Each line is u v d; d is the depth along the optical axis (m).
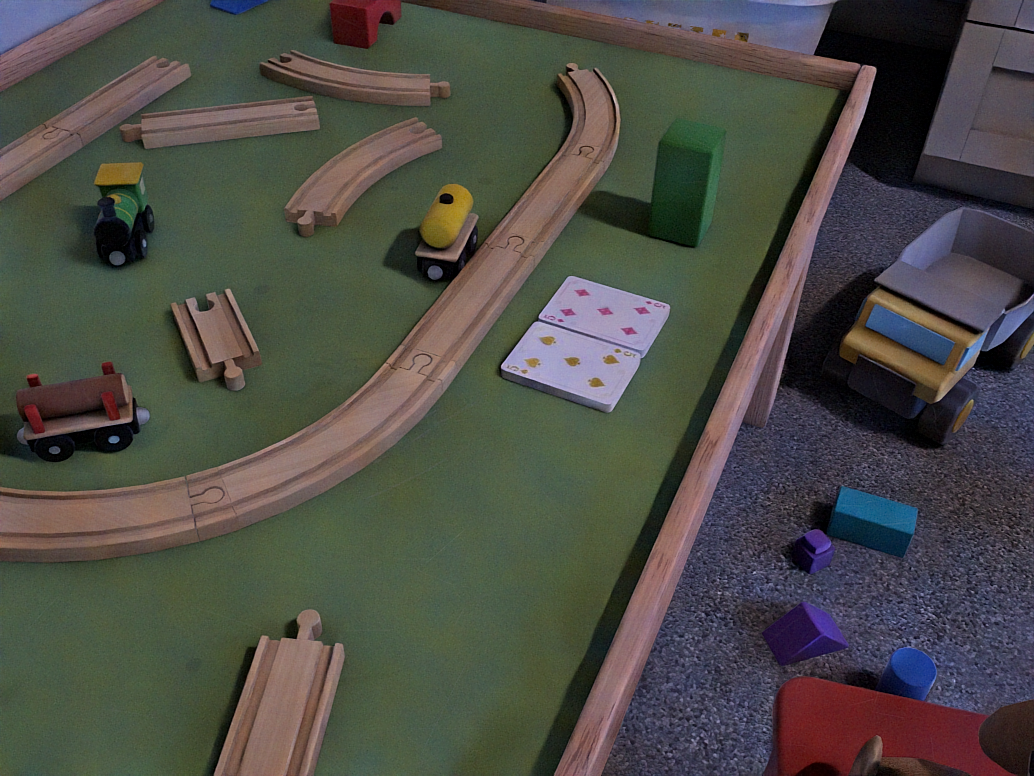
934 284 1.140
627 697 0.487
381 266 0.732
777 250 0.757
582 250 0.752
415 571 0.535
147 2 1.052
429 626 0.510
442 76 0.954
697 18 1.533
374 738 0.465
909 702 0.616
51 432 0.571
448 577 0.532
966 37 1.373
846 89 0.950
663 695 0.929
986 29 1.357
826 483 1.125
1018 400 1.231
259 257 0.737
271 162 0.834
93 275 0.717
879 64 1.904
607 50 1.003
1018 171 1.456
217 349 0.643
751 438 1.174
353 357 0.659
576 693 0.484
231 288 0.710
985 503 1.108
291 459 0.575
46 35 0.951
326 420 0.600
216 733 0.465
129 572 0.530
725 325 0.690
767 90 0.947
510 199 0.801
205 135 0.851
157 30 1.016
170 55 0.975
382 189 0.808
